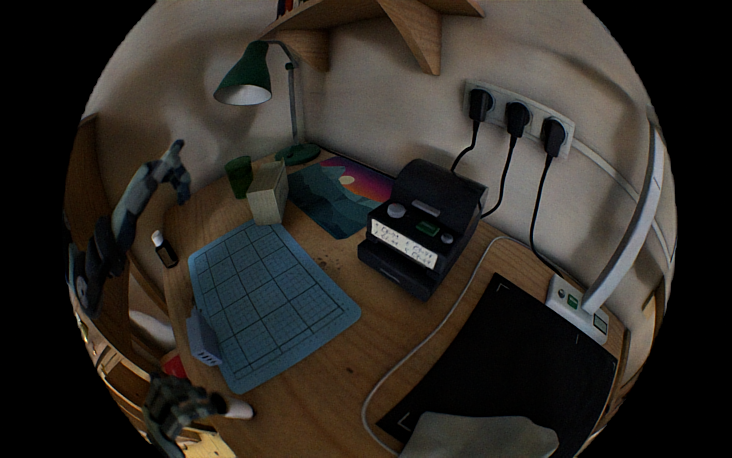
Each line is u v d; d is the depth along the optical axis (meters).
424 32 0.245
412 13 0.205
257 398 0.168
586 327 0.182
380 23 0.333
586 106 0.149
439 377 0.200
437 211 0.290
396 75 0.401
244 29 0.351
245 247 0.354
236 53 0.396
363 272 0.329
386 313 0.277
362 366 0.220
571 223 0.267
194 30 0.213
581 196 0.232
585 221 0.238
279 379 0.195
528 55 0.185
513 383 0.171
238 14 0.289
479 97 0.254
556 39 0.113
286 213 0.434
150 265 0.446
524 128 0.244
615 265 0.138
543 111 0.203
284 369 0.205
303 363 0.217
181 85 0.317
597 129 0.150
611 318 0.174
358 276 0.323
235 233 0.381
